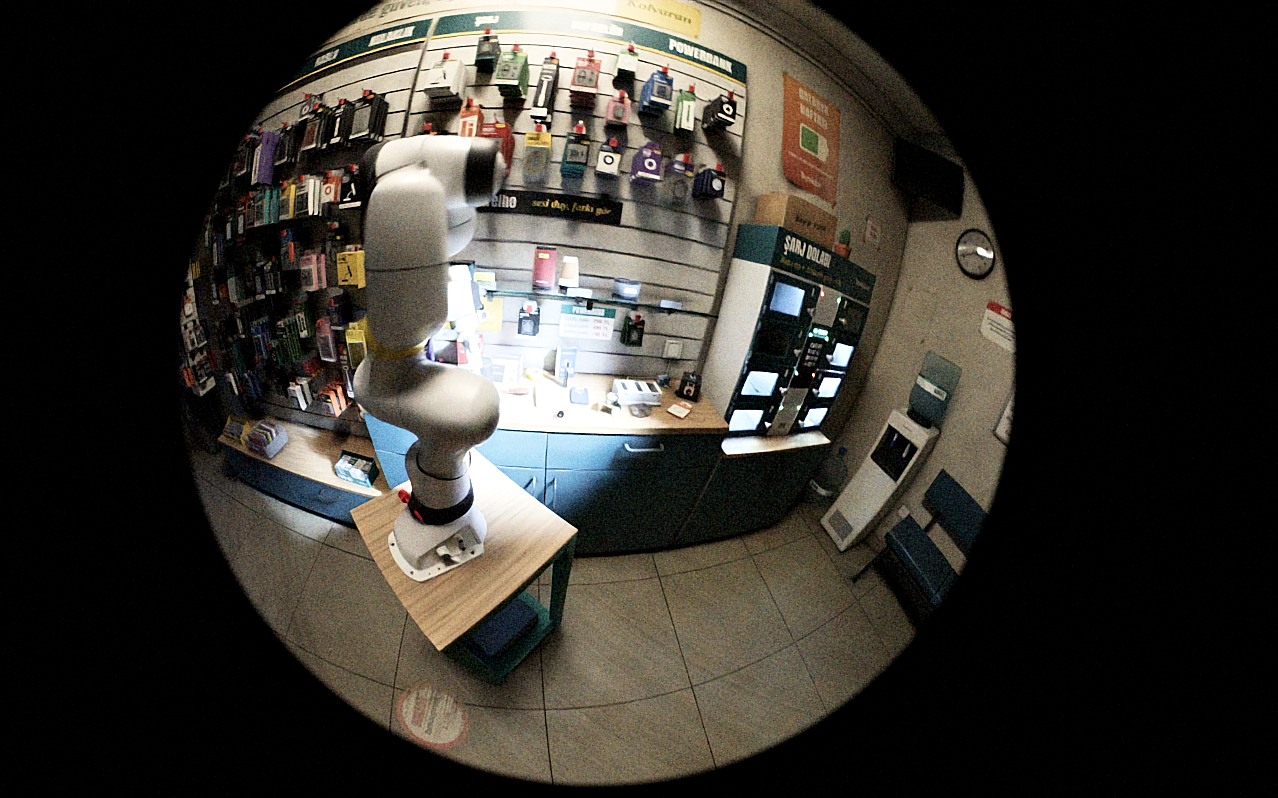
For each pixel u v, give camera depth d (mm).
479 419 338
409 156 254
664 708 579
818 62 649
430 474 369
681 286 1104
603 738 458
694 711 551
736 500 1211
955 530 595
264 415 1027
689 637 890
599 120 797
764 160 916
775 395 1079
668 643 867
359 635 586
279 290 732
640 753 391
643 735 469
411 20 444
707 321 1183
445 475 389
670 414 1005
